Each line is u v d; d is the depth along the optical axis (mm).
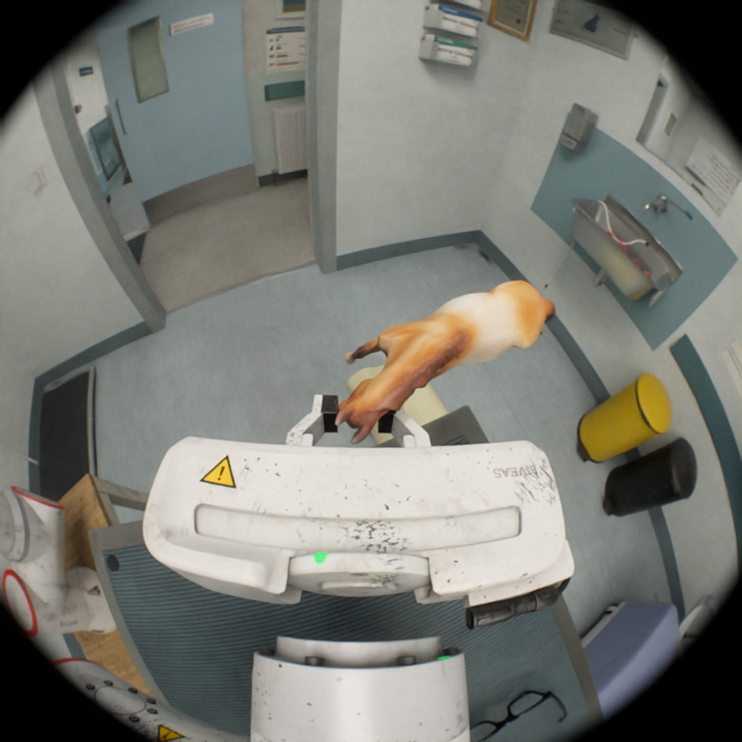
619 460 1176
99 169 2330
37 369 1053
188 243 1822
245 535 103
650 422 793
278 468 129
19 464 736
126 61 711
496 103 1023
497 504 115
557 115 897
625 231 838
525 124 1104
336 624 243
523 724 127
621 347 1125
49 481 842
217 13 742
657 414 789
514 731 121
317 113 885
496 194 1580
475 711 160
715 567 401
